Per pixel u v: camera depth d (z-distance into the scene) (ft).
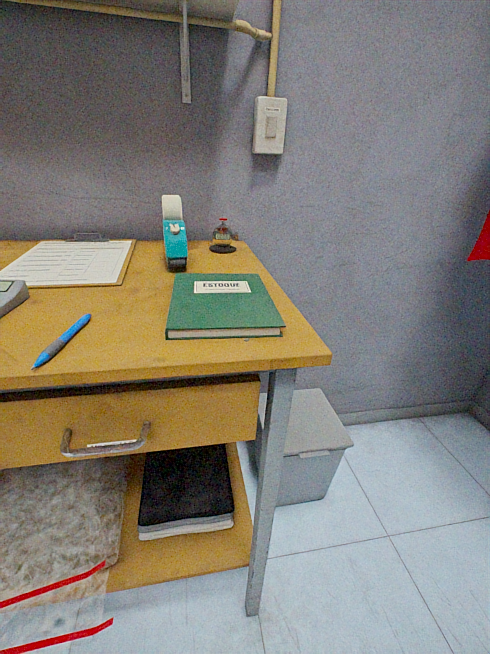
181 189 2.639
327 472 3.176
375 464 3.921
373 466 3.893
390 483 3.693
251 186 2.727
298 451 2.877
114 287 1.739
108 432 1.300
